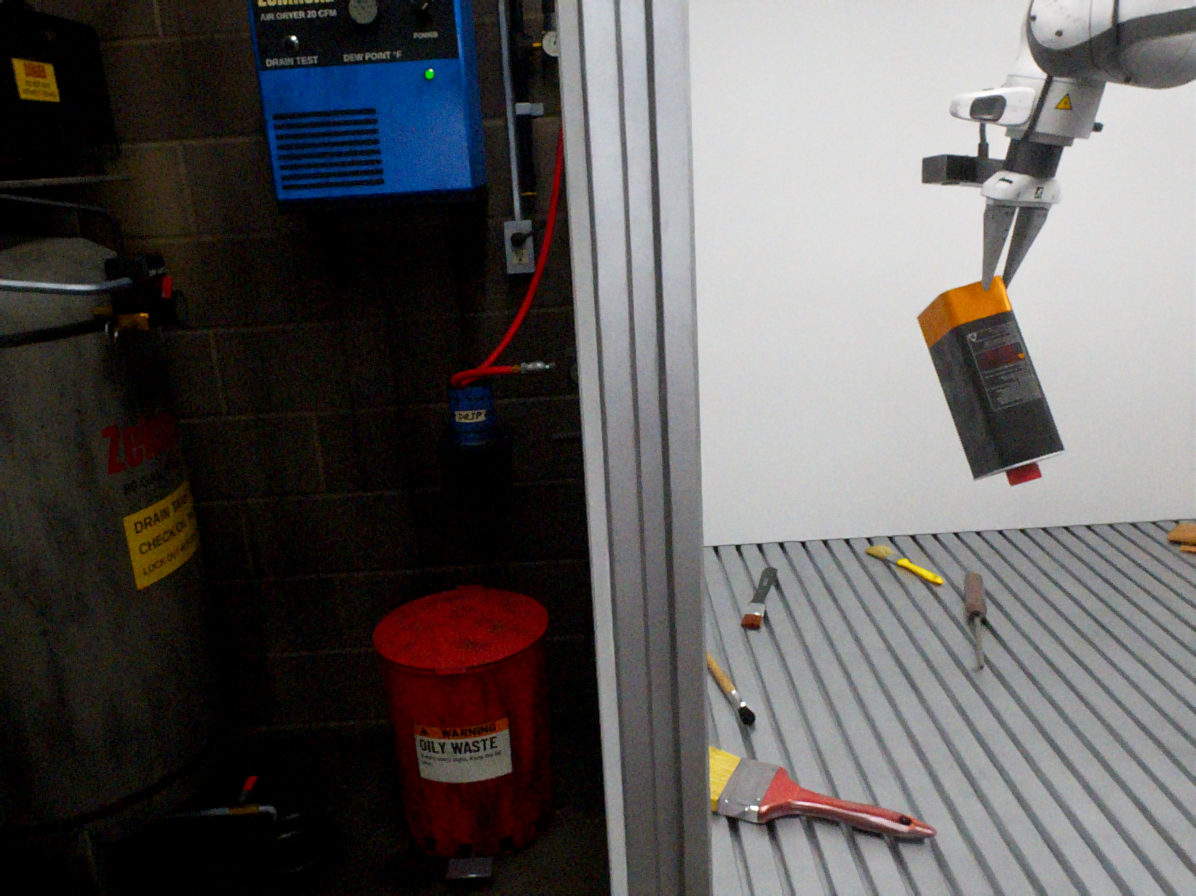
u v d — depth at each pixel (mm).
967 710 1102
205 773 2005
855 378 1514
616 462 307
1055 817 924
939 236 1453
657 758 345
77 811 1793
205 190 2174
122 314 1648
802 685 1172
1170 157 1422
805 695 1151
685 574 318
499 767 2047
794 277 1470
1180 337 1496
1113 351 1502
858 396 1522
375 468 2360
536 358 2290
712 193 1436
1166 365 1508
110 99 2118
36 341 1607
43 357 1620
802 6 1365
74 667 1738
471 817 2066
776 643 1290
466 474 2367
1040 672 1168
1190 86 1395
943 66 1387
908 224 1448
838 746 1051
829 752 1042
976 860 893
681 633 324
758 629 1312
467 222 2049
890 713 1105
